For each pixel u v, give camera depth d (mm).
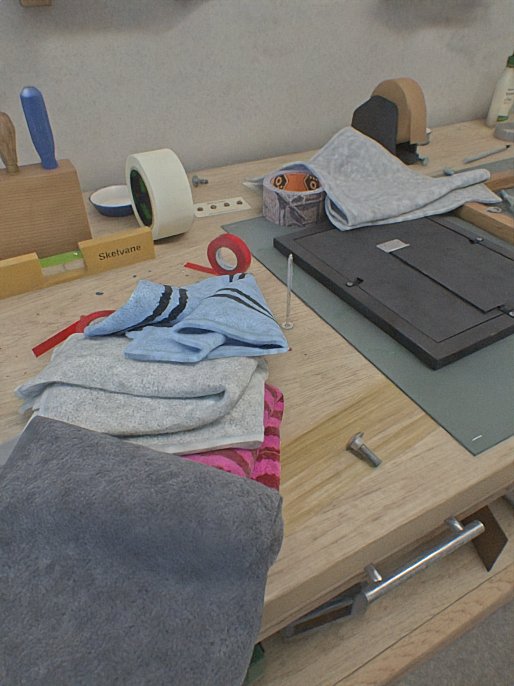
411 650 910
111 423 351
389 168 869
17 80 711
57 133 774
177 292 436
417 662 935
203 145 900
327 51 915
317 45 899
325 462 388
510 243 670
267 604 308
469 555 1053
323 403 439
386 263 601
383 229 675
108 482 299
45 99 741
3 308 558
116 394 371
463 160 931
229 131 909
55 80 734
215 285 497
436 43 1020
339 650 910
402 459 390
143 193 697
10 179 566
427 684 1038
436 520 379
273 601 311
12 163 569
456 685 1037
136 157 623
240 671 279
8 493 305
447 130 1105
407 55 1003
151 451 324
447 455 393
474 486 378
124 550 291
